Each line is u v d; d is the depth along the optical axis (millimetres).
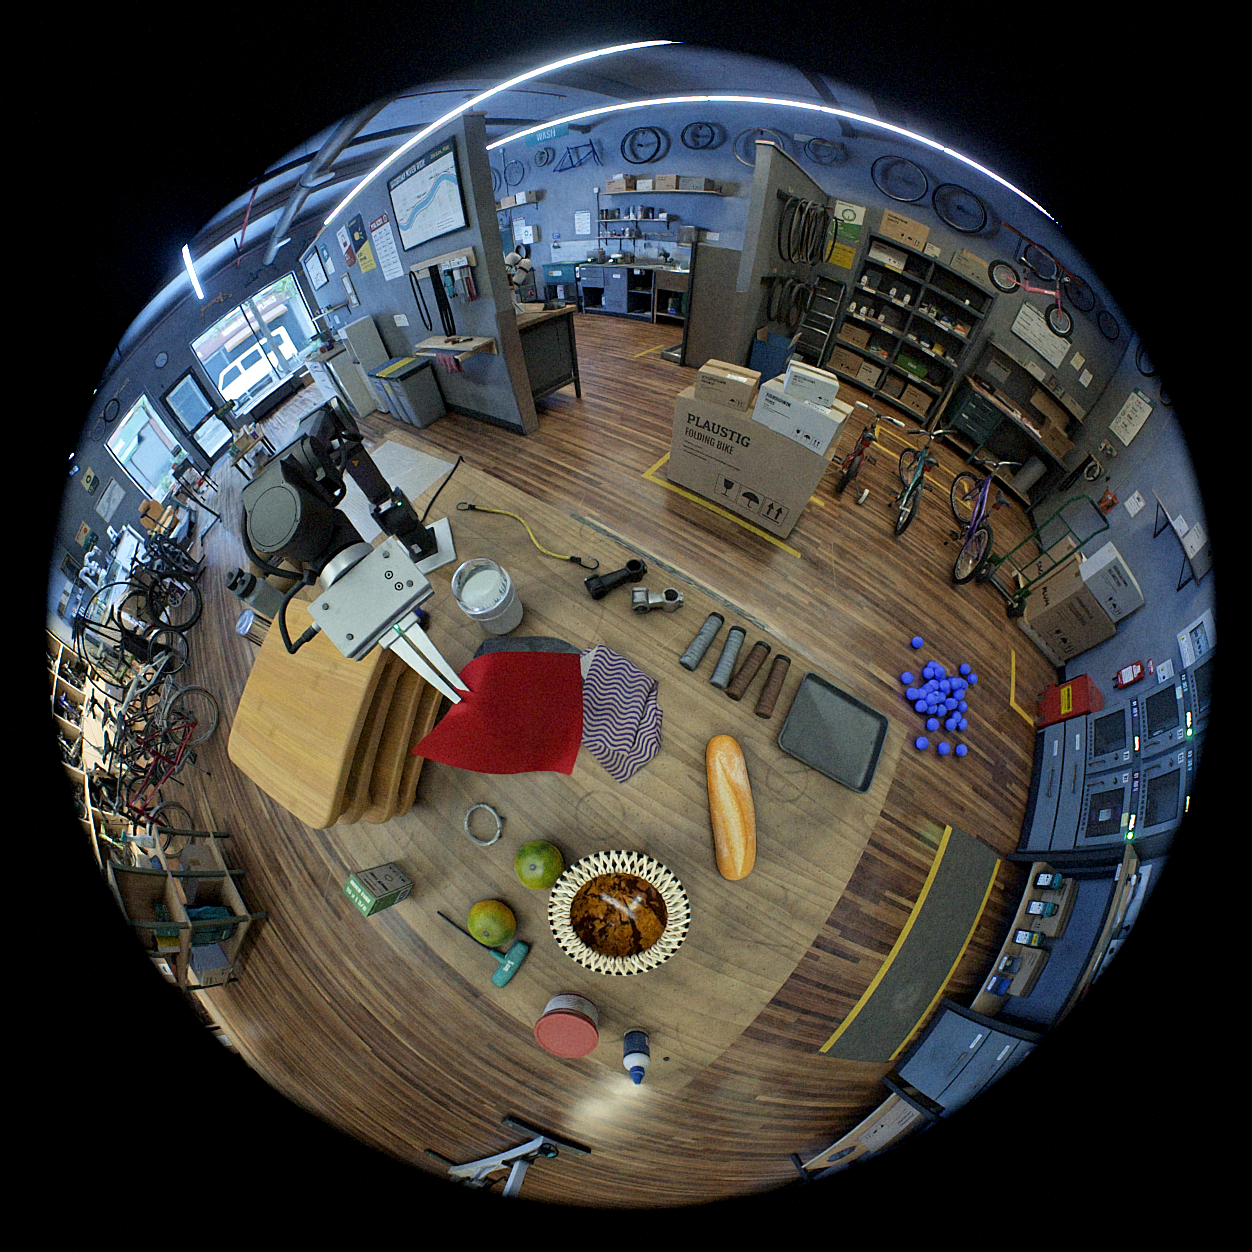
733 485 1794
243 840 919
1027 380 1556
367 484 492
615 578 648
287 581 666
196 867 525
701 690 584
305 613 376
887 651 1530
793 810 485
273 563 699
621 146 1602
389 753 406
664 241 2964
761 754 531
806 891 418
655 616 651
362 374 2287
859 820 467
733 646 588
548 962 368
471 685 309
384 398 2418
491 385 2051
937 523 2034
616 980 357
